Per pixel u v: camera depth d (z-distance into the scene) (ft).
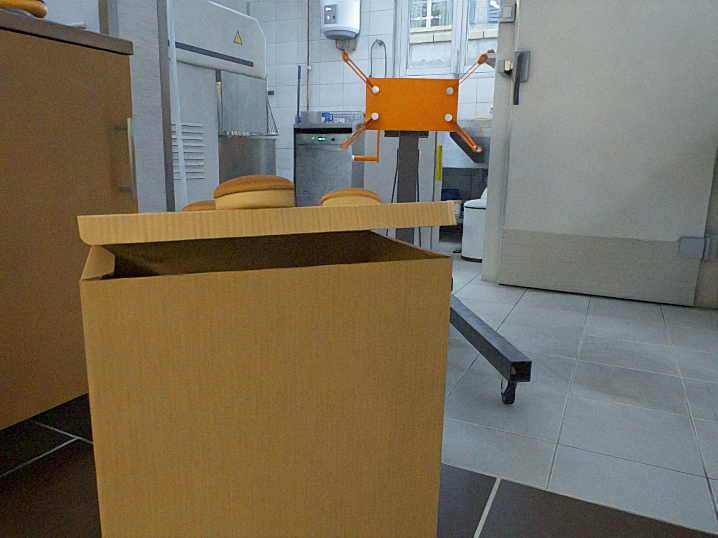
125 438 2.170
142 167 4.974
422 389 2.705
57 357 3.524
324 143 14.641
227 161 7.527
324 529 2.637
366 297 2.479
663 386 5.187
